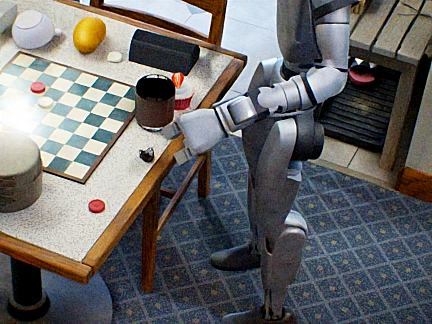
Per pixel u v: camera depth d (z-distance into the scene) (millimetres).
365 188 3337
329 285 3022
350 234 3180
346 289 3015
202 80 2460
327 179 3356
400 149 3490
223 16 2809
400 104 3231
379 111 3619
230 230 3159
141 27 2603
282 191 2509
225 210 3221
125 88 2410
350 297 2993
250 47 3861
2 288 2888
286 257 2675
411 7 3279
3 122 2293
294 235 2625
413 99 3695
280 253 2663
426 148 3203
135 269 3018
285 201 2539
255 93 2113
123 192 2164
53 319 2817
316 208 3254
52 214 2103
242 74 3736
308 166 3396
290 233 2619
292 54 2351
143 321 2879
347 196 3304
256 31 3939
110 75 2451
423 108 3119
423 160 3235
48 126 2293
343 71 2149
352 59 3828
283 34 2346
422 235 3198
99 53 2512
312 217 3224
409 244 3166
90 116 2328
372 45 3160
